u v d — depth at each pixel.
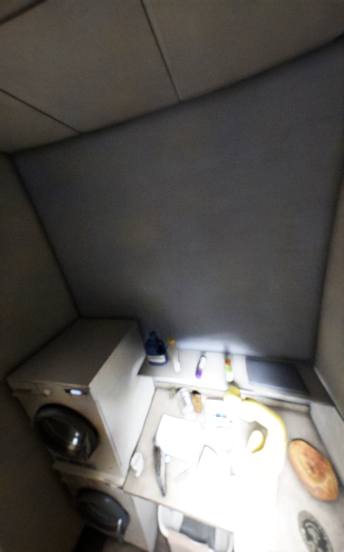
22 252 1.209
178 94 0.821
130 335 1.328
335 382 1.002
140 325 1.484
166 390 1.656
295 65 0.750
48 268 1.365
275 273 1.058
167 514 1.542
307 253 0.979
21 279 1.193
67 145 1.078
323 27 0.646
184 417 1.434
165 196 1.046
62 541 1.462
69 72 0.630
